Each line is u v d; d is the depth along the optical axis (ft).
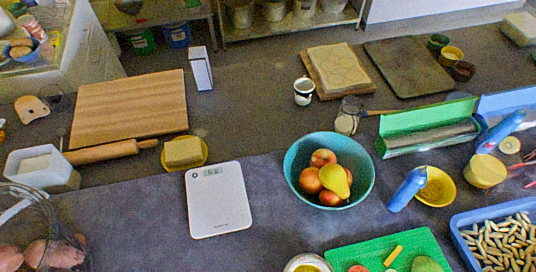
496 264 2.469
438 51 4.461
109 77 6.644
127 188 2.977
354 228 2.696
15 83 4.669
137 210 2.843
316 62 4.172
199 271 2.521
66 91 4.996
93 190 2.973
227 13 8.900
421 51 4.509
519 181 2.913
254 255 2.585
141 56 9.210
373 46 4.603
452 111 3.066
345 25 9.839
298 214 2.784
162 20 7.984
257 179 2.999
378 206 2.807
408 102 3.959
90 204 2.888
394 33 9.546
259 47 9.302
